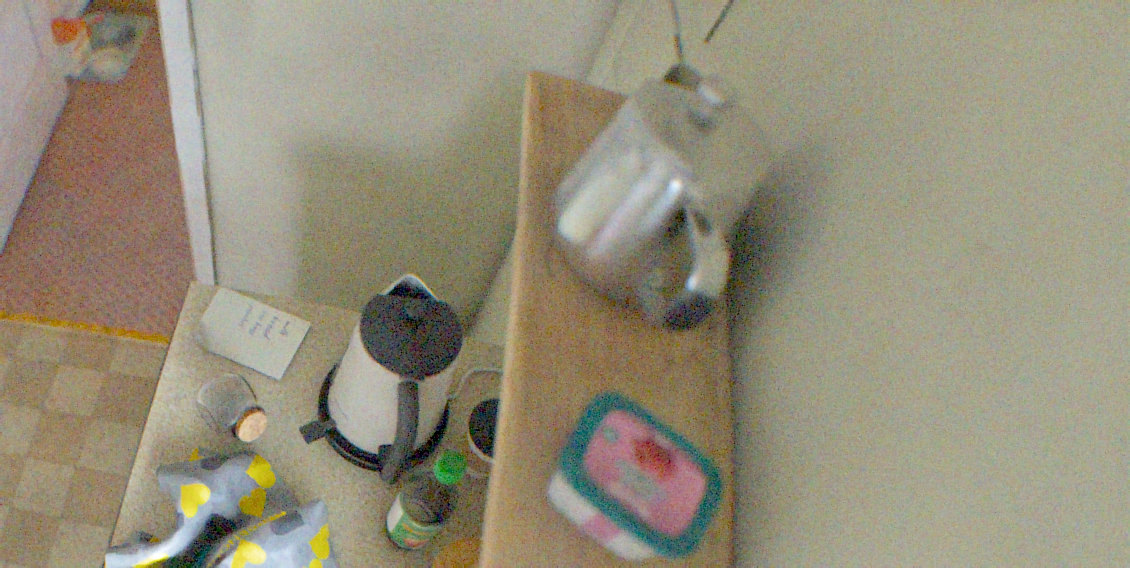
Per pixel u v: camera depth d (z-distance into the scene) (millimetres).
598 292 450
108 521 1865
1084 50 160
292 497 923
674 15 576
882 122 287
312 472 936
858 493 299
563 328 442
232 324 981
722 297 453
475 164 1095
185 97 1067
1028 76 189
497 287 1337
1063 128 175
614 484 364
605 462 367
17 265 2063
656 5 613
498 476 418
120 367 1972
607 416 374
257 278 1578
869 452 294
